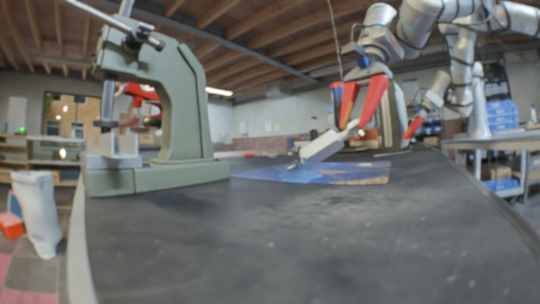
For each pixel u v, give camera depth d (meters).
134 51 0.350
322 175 0.510
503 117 1.102
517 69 2.439
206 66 4.821
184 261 0.124
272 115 7.463
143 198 0.289
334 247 0.147
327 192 0.340
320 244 0.156
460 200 0.174
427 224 0.147
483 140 0.584
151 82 0.426
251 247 0.157
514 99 2.561
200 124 0.520
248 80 6.423
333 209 0.247
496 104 1.208
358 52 0.413
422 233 0.134
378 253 0.124
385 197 0.264
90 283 0.062
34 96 2.763
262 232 0.190
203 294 0.088
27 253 0.390
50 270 0.438
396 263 0.104
